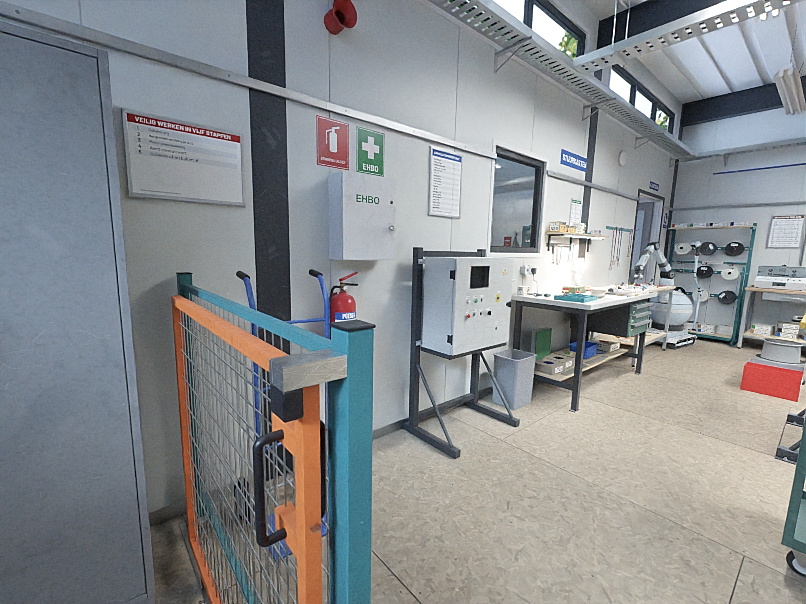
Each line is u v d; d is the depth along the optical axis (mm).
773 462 2288
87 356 1093
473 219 2840
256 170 1760
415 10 2245
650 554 1566
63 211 1020
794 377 3256
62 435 1079
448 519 1745
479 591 1379
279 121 1801
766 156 5186
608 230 4504
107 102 1051
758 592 1399
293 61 1812
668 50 4293
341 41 1961
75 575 1140
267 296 1870
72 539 1124
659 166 5395
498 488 1981
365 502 612
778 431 2698
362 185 1982
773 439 2578
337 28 1879
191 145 1572
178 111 1534
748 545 1626
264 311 1870
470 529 1685
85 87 1018
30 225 982
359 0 1998
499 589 1389
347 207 1940
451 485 1998
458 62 2531
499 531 1676
